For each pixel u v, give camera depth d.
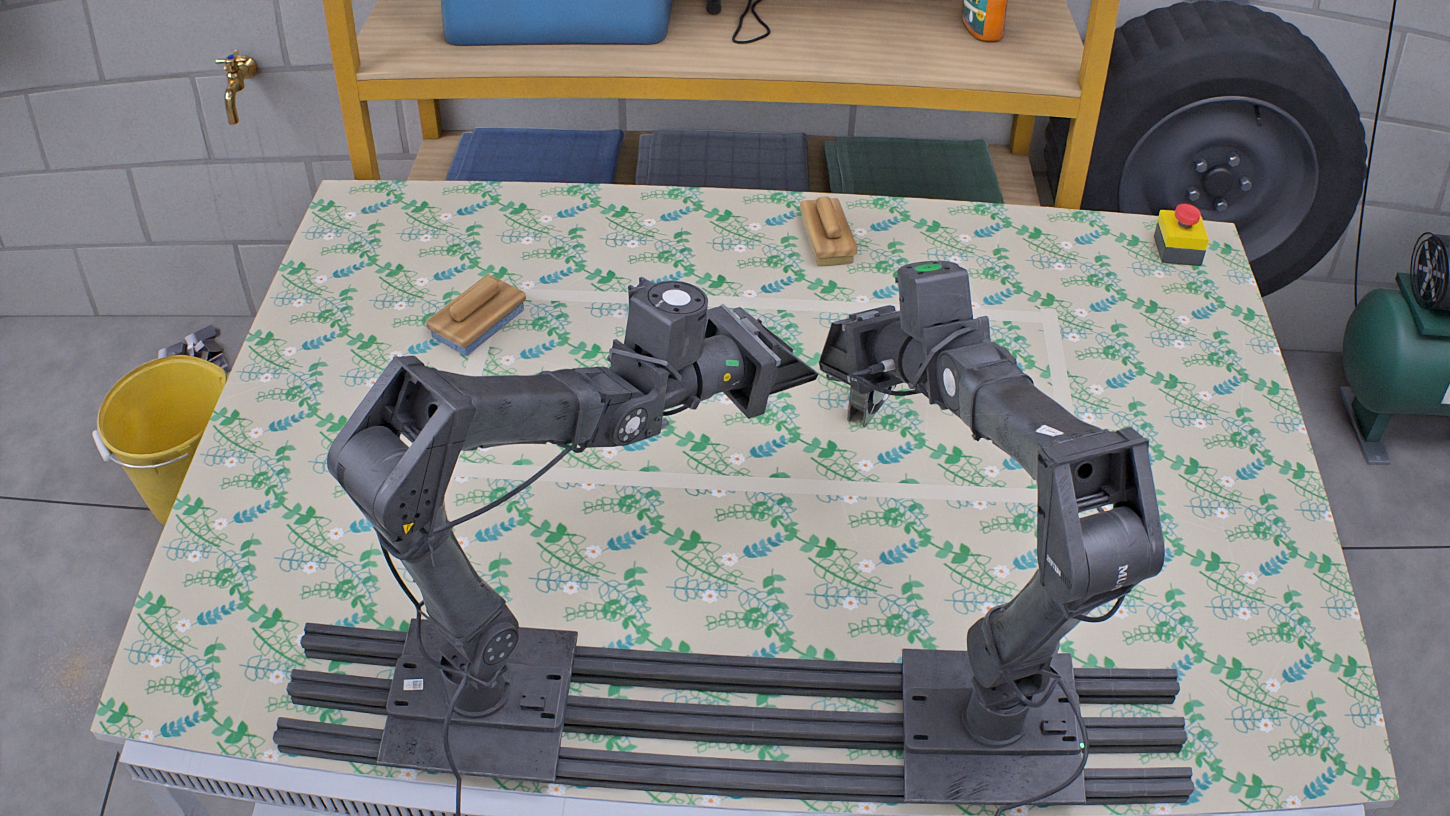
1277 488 1.587
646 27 1.961
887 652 1.418
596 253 1.905
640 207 1.985
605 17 1.949
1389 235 2.606
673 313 1.200
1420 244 2.394
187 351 2.793
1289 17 2.250
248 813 2.030
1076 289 1.860
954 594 1.474
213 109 2.505
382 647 1.376
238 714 1.341
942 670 1.358
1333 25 2.249
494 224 1.955
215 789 1.305
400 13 2.082
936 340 1.215
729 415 1.673
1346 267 2.681
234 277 2.836
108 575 2.378
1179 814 1.266
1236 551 1.514
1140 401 1.698
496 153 2.440
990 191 2.365
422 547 1.087
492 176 2.385
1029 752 1.278
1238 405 1.694
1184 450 1.634
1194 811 1.265
